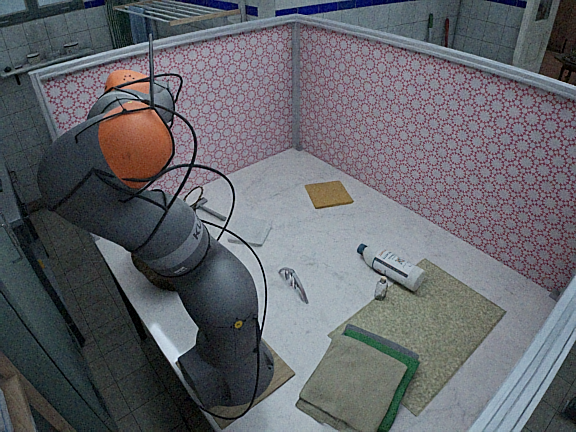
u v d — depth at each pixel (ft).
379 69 4.995
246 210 5.675
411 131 5.022
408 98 4.837
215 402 3.314
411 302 4.265
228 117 5.889
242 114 6.036
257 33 5.472
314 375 3.529
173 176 5.755
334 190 5.965
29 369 3.539
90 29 8.699
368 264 4.641
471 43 9.411
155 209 2.134
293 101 6.561
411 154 5.184
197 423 5.621
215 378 3.185
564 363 6.164
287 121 6.751
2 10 7.417
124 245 2.102
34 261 5.422
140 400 5.897
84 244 8.881
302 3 6.200
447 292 4.362
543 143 3.723
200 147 5.823
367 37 4.803
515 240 4.439
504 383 1.092
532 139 3.801
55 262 8.397
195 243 2.296
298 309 4.243
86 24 8.579
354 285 4.504
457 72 4.159
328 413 3.273
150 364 6.421
